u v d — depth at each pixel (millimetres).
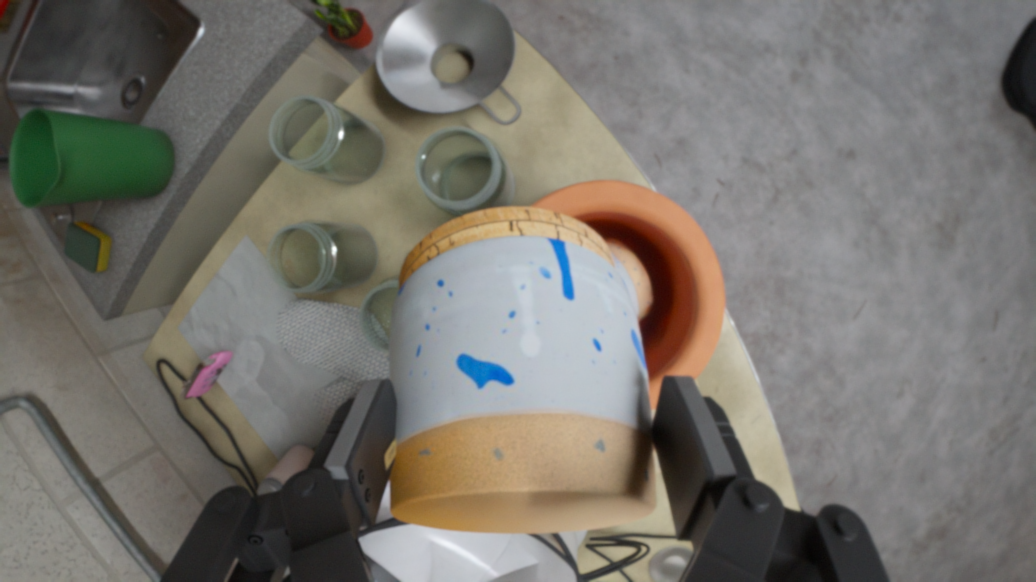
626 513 112
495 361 100
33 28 461
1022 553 543
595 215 283
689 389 84
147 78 604
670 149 829
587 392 94
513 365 98
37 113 333
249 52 391
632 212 241
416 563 361
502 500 103
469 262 111
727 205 826
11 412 515
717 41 606
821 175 643
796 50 503
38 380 565
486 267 108
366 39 953
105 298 669
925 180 457
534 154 364
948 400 640
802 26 455
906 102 391
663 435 94
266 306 574
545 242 105
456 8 281
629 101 812
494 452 96
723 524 59
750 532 56
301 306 545
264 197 501
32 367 564
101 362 667
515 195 393
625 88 797
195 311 627
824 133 581
